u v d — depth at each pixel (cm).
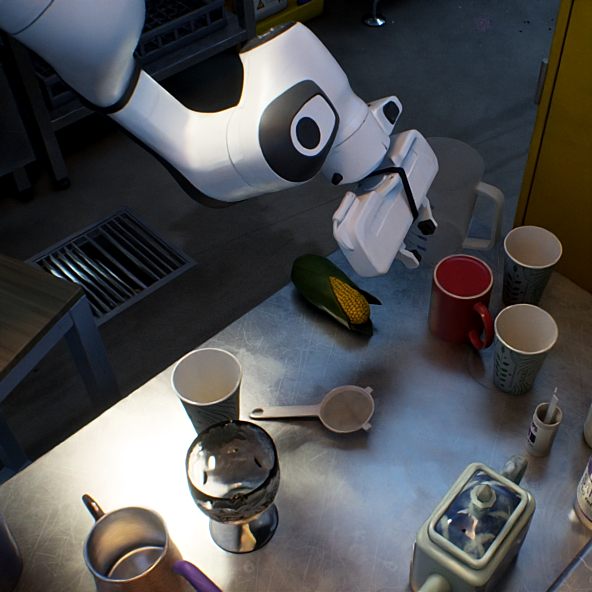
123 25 69.6
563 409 110.2
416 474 102.4
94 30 68.0
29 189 247.2
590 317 120.9
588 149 118.6
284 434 104.5
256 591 91.6
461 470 103.2
